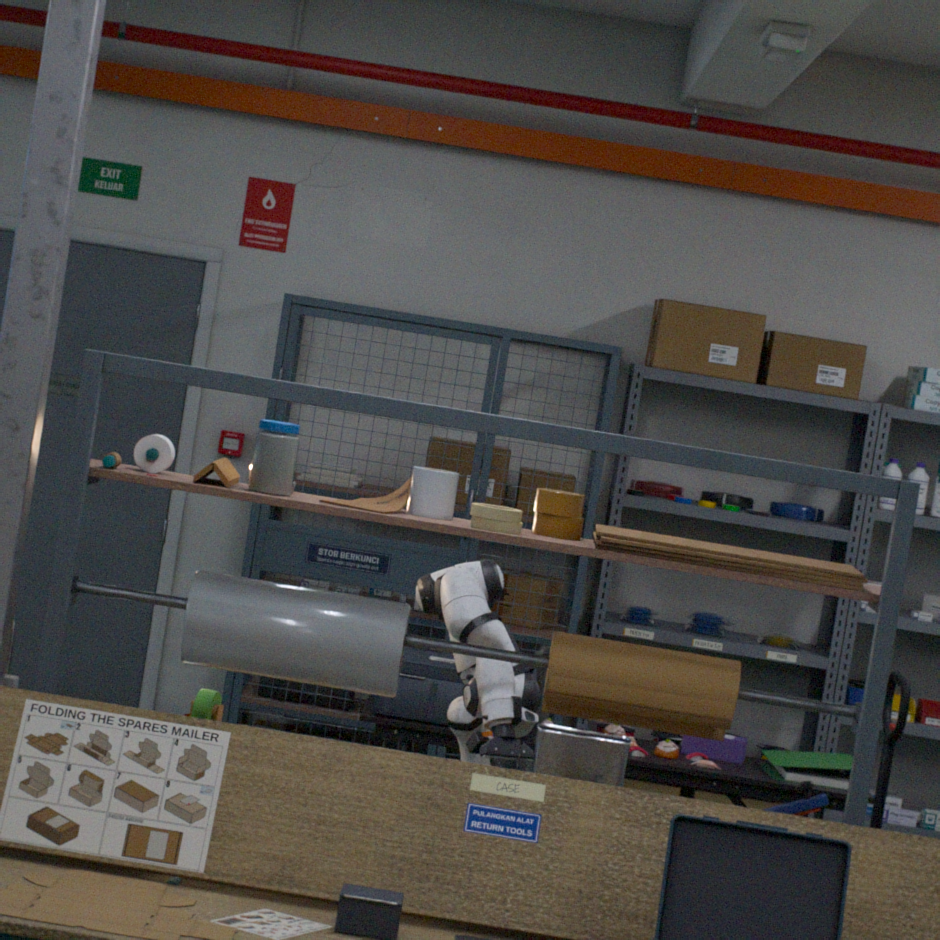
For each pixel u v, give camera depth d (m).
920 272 10.514
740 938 5.365
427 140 10.466
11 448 5.826
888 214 10.473
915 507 5.774
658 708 5.917
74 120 5.789
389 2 10.520
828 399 10.101
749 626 10.597
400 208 10.556
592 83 10.514
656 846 5.635
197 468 10.625
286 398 5.807
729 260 10.532
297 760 5.673
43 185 5.797
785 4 7.299
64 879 5.432
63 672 10.679
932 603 10.349
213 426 10.615
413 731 8.699
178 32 10.236
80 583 5.988
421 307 10.572
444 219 10.554
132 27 10.228
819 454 10.558
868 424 10.099
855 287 10.524
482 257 10.557
